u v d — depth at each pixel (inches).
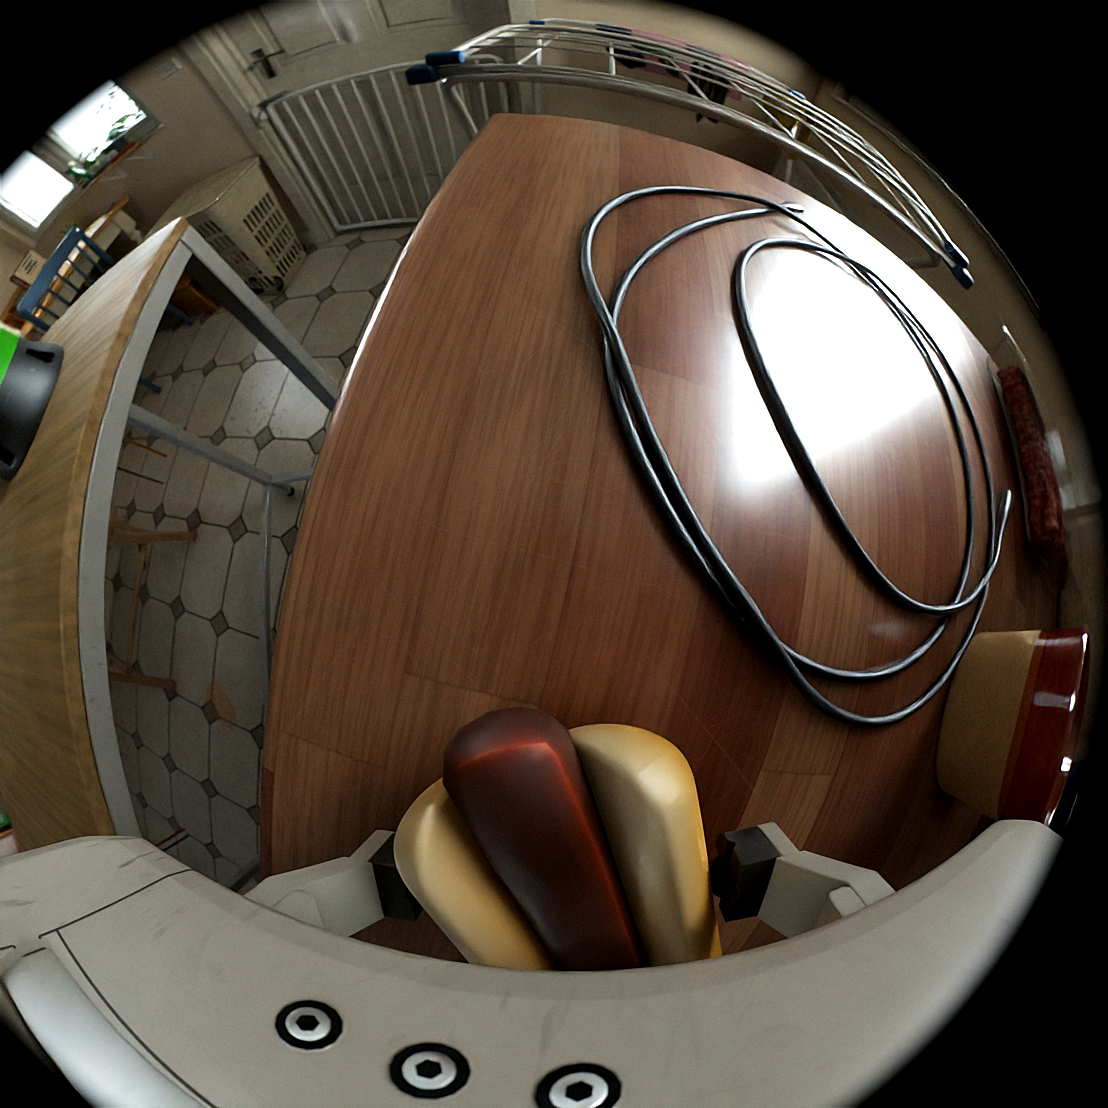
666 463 3.68
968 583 2.99
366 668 4.18
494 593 4.04
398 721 4.13
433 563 4.12
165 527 45.87
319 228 40.80
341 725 4.21
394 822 4.12
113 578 47.58
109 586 47.67
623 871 2.45
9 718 7.16
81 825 6.34
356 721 4.19
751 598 3.69
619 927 2.36
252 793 43.17
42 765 6.67
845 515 3.50
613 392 3.79
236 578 43.80
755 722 3.64
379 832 3.47
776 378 3.64
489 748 2.11
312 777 4.25
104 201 17.45
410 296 4.25
